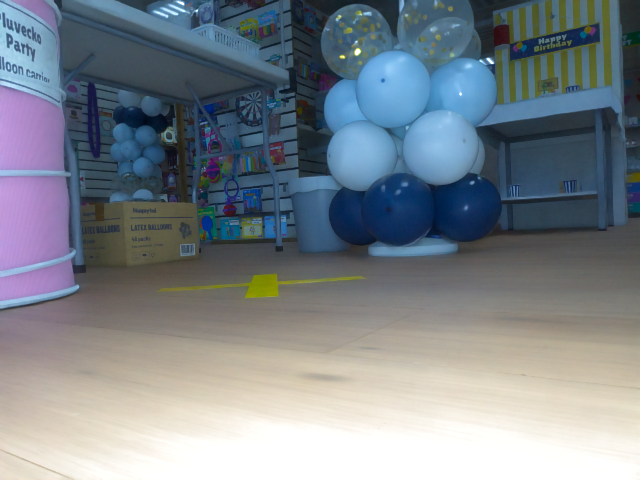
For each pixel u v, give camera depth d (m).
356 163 1.319
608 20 3.547
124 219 1.510
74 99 5.212
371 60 1.273
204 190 3.854
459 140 1.228
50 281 0.732
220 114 3.857
